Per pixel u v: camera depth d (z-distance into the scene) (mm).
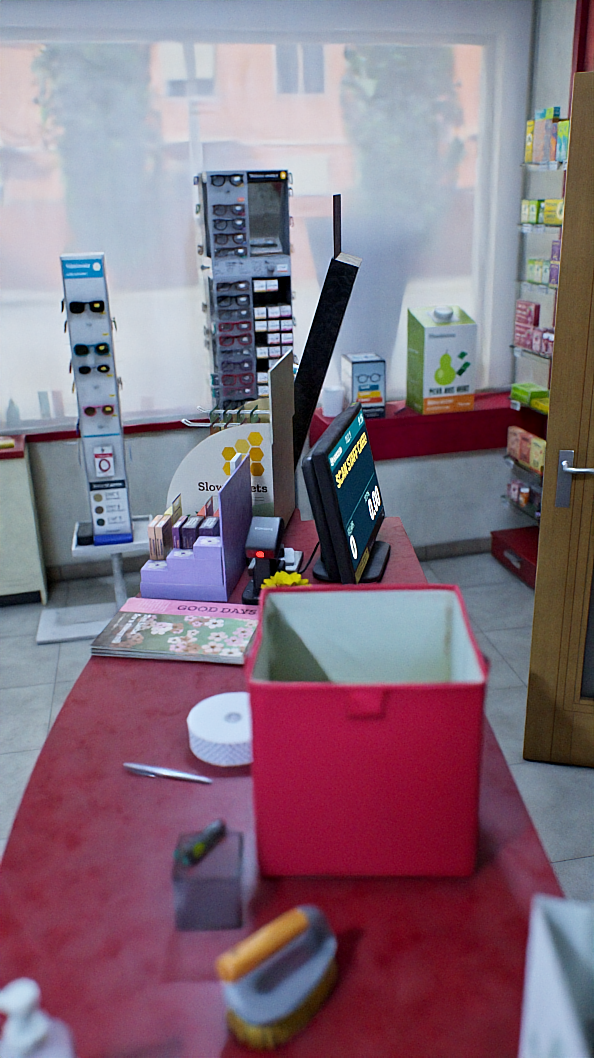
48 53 3564
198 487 2102
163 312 4030
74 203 3779
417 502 4402
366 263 4193
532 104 4190
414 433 4245
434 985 950
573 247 2338
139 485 4344
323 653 1281
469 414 4286
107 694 1523
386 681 1295
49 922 1048
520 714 3191
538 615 2737
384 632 1267
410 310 4230
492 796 1241
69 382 4030
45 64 3575
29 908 1069
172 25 3643
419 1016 915
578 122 2232
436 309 4163
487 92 4064
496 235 4311
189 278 4008
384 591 1246
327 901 1066
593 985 751
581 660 2752
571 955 737
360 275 4206
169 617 1753
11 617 4045
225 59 3737
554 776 2853
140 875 1116
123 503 3711
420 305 4334
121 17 3586
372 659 1281
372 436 4194
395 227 4170
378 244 4177
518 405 4131
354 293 4229
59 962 993
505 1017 911
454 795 1047
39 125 3644
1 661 3663
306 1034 899
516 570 4291
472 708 1003
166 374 4131
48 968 985
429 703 1000
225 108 3803
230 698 1426
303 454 4511
